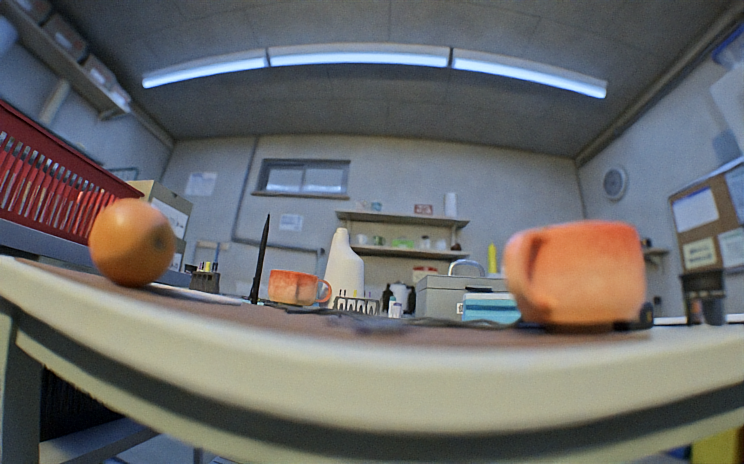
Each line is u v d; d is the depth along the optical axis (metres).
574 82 1.463
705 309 0.106
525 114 1.976
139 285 0.171
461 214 2.318
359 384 0.083
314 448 0.102
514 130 2.203
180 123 2.521
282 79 1.951
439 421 0.077
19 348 0.126
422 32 1.446
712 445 0.520
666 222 1.247
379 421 0.079
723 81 0.543
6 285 0.106
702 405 0.080
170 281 0.500
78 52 1.215
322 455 0.101
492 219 2.283
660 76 1.160
